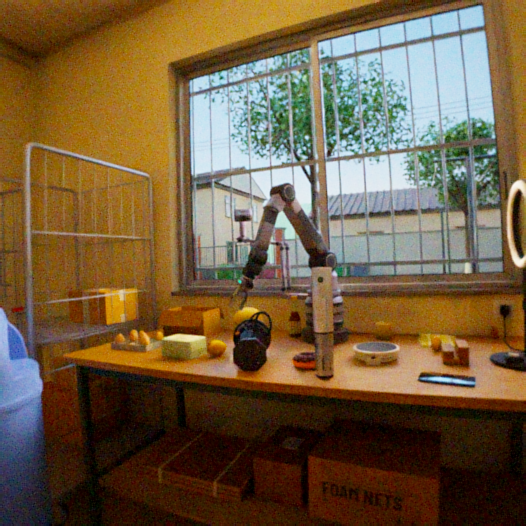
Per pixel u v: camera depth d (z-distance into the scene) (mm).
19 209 2491
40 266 2608
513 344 1288
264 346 1158
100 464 1689
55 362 2014
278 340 1610
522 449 1423
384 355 1175
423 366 1111
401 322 1622
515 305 1436
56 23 2267
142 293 2207
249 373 1141
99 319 1721
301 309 1809
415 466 1116
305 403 1049
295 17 1794
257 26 1879
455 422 1530
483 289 1468
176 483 1425
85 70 2404
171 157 2140
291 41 1898
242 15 1914
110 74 2306
